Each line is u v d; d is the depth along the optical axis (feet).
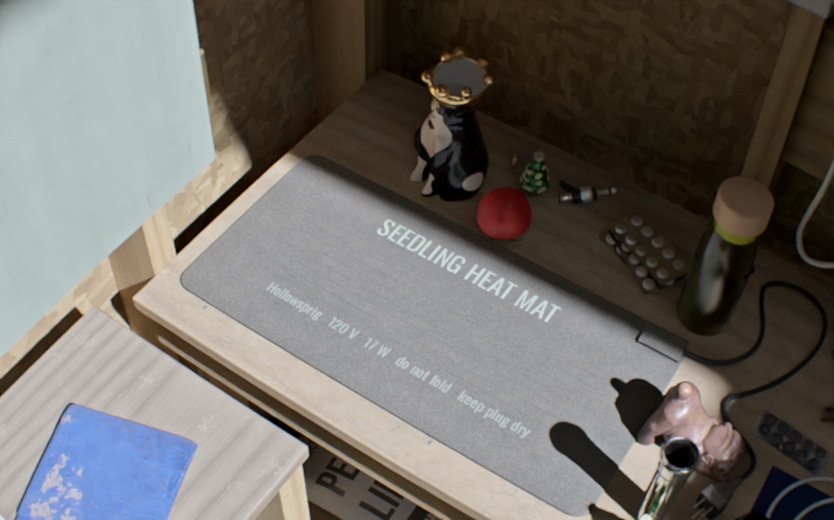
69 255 2.214
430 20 4.608
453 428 3.348
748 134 3.953
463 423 3.361
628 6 3.902
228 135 4.295
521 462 3.266
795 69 3.281
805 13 3.105
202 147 2.485
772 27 3.547
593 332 3.612
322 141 4.244
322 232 3.898
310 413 3.402
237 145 4.392
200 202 4.345
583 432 3.342
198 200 4.324
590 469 3.250
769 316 3.683
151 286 3.726
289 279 3.746
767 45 3.615
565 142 4.621
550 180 4.120
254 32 4.101
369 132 4.284
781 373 3.512
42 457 3.063
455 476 3.243
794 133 3.553
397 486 3.551
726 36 3.708
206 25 3.802
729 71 3.809
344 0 4.224
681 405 3.172
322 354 3.532
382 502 4.986
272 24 4.185
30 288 2.140
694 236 3.939
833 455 3.282
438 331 3.605
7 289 2.071
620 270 3.817
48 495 2.976
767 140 3.561
